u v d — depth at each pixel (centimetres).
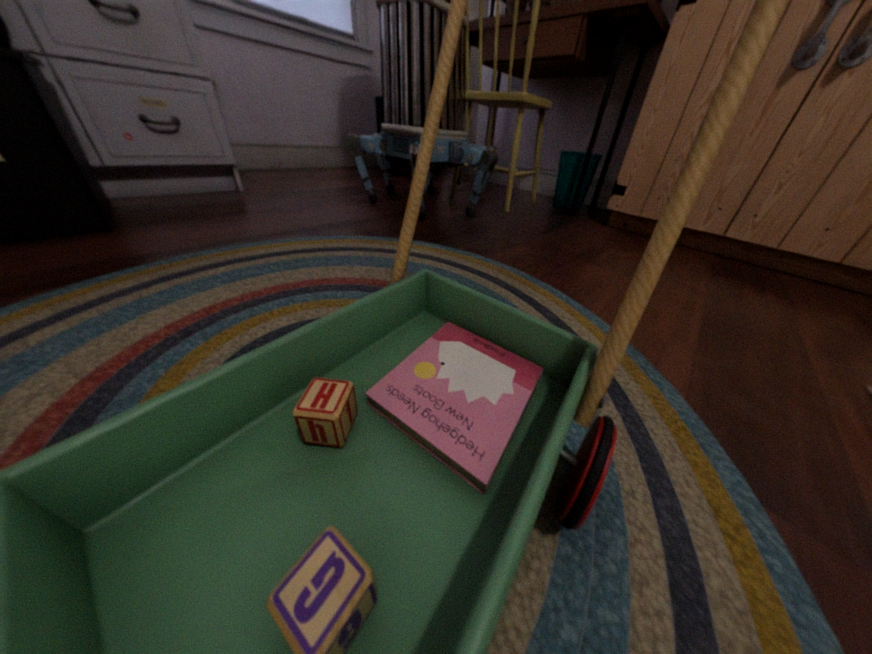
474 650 11.5
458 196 160.5
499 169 149.5
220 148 114.8
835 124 79.7
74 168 70.1
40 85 67.8
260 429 25.8
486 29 138.5
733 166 96.0
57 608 13.7
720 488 32.8
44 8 77.3
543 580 24.6
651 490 31.9
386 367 33.7
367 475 23.3
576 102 160.7
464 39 106.1
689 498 31.5
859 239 83.6
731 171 96.7
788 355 57.1
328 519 20.5
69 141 73.0
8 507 14.4
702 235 111.6
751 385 48.6
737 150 94.2
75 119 87.6
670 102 101.7
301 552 18.9
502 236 105.9
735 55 19.4
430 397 28.5
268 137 175.2
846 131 78.8
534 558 25.8
